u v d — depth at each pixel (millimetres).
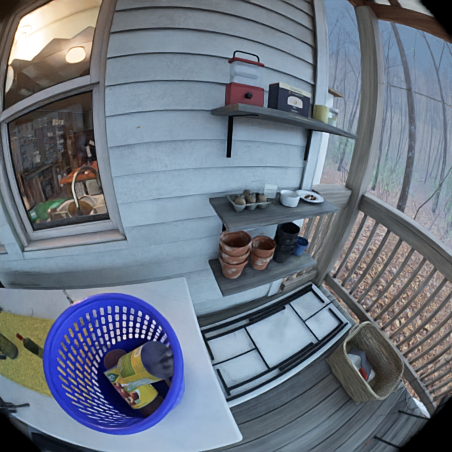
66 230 669
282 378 738
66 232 673
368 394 375
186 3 307
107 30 299
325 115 559
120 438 121
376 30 339
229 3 341
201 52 449
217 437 178
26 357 180
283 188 892
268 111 400
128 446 106
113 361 264
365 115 755
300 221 1033
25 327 270
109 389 229
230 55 482
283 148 771
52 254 600
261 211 652
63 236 676
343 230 1124
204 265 959
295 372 763
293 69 571
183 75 482
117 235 735
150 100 494
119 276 804
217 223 852
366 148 827
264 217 612
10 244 462
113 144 520
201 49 443
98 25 272
